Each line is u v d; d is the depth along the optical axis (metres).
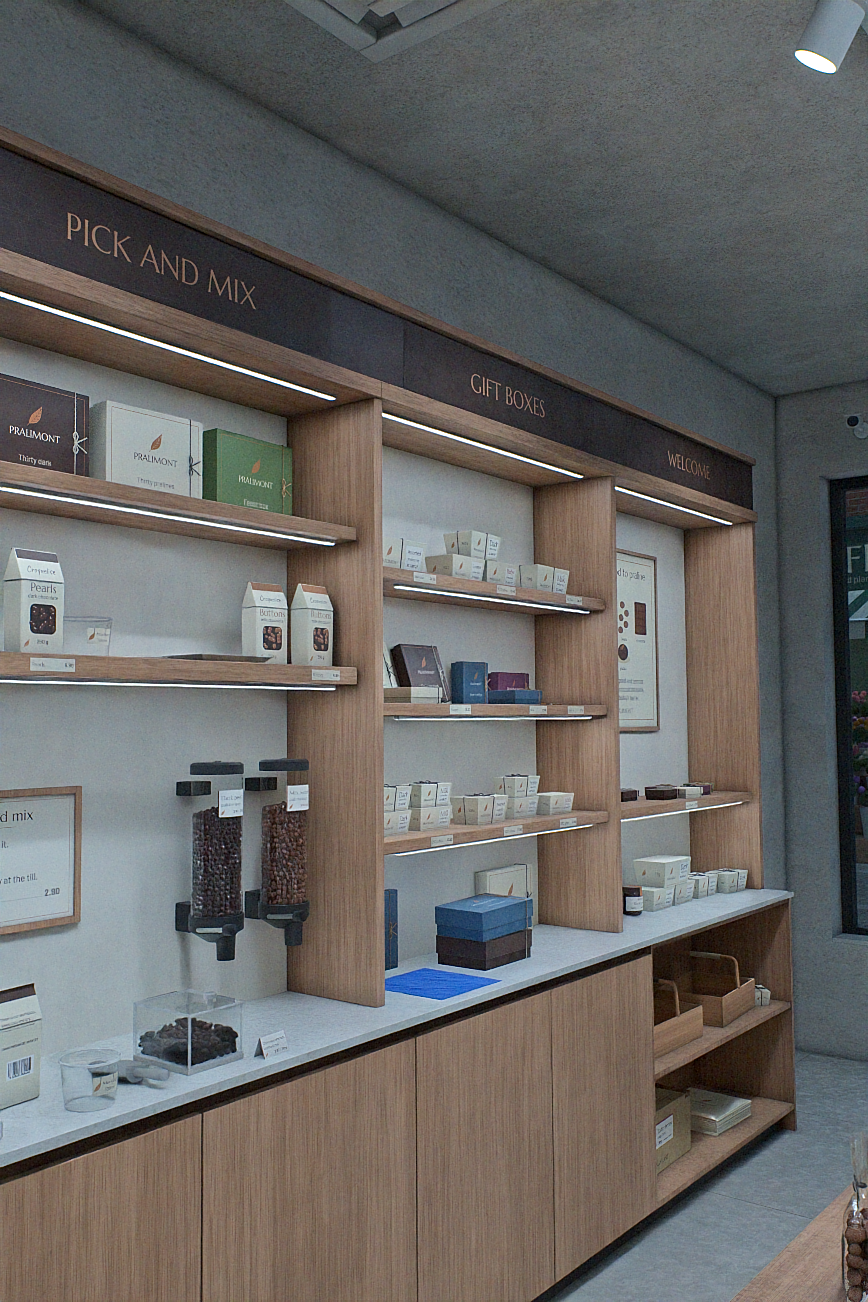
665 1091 3.750
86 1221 1.841
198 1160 2.024
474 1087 2.668
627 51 2.599
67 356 2.329
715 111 2.859
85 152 2.403
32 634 2.035
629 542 4.181
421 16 2.408
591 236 3.589
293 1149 2.206
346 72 2.674
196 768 2.420
